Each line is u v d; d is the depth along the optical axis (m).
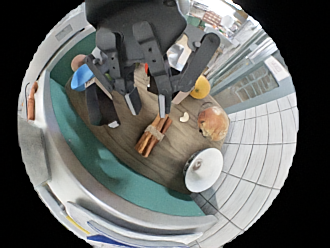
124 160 0.166
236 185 0.083
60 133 0.052
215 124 0.152
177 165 0.181
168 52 1.170
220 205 0.074
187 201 0.130
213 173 0.152
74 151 0.070
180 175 0.177
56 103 0.081
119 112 0.182
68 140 0.072
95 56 0.050
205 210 0.092
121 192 0.077
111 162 0.132
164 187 0.165
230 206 0.050
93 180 0.052
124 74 0.065
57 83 0.114
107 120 0.110
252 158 0.086
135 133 0.180
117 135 0.173
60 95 0.112
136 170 0.167
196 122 0.204
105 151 0.151
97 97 0.096
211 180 0.140
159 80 0.063
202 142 0.198
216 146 0.203
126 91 0.081
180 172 0.179
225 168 0.153
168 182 0.170
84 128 0.147
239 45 0.290
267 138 0.060
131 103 0.095
